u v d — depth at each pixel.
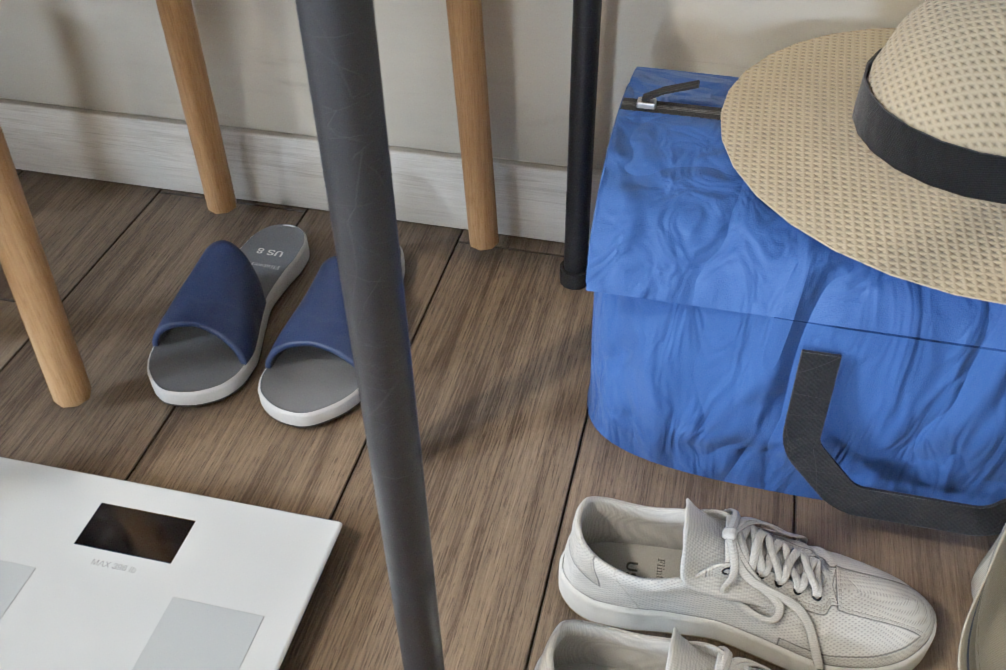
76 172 1.139
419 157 1.014
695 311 0.675
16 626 0.681
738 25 0.858
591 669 0.656
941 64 0.603
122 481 0.777
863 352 0.656
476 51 0.861
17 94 1.097
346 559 0.751
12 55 1.062
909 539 0.762
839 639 0.652
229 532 0.740
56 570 0.715
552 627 0.707
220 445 0.837
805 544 0.697
